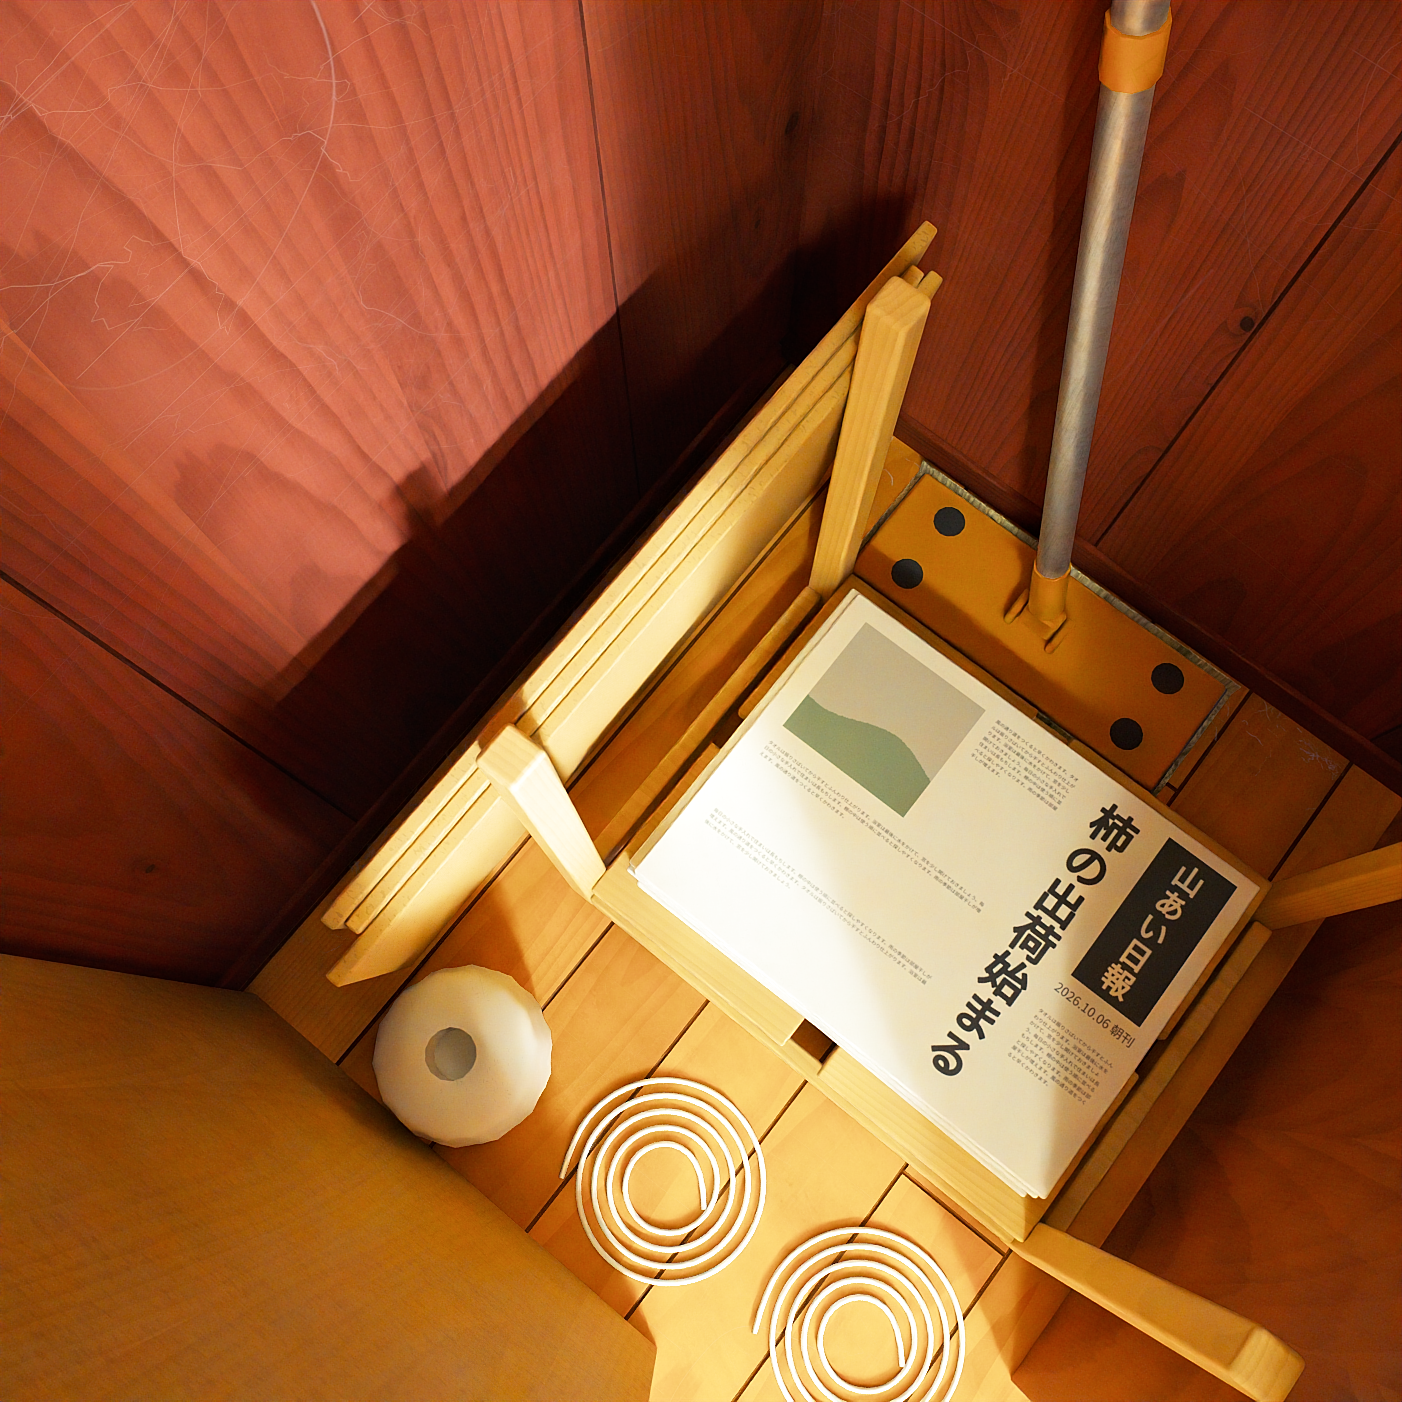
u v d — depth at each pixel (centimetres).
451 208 47.7
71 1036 49.9
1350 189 51.1
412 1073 72.4
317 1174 57.5
